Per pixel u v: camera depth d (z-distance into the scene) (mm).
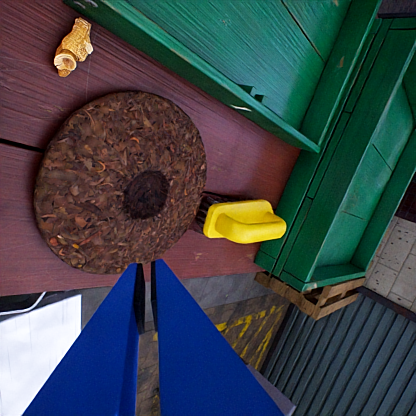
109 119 257
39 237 272
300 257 533
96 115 249
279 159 516
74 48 219
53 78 232
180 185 339
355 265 913
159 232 346
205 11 294
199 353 67
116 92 271
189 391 57
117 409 54
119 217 296
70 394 59
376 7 448
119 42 257
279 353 3480
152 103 282
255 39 356
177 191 339
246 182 472
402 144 835
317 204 525
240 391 56
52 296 385
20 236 260
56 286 303
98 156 260
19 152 235
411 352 2689
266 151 479
